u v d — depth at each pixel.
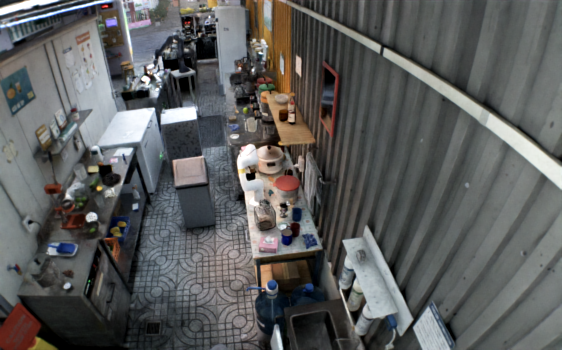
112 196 2.612
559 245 0.442
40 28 5.563
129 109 4.434
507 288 0.579
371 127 1.294
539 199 0.511
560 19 0.397
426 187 0.956
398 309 1.117
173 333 2.429
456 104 0.760
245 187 2.403
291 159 3.252
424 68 0.839
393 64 1.072
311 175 2.047
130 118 3.951
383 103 1.191
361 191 1.477
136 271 2.960
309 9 1.953
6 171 1.821
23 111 2.056
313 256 2.345
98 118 3.622
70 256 1.970
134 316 2.537
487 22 0.566
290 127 2.405
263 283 2.662
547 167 0.451
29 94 2.135
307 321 1.841
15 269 1.716
